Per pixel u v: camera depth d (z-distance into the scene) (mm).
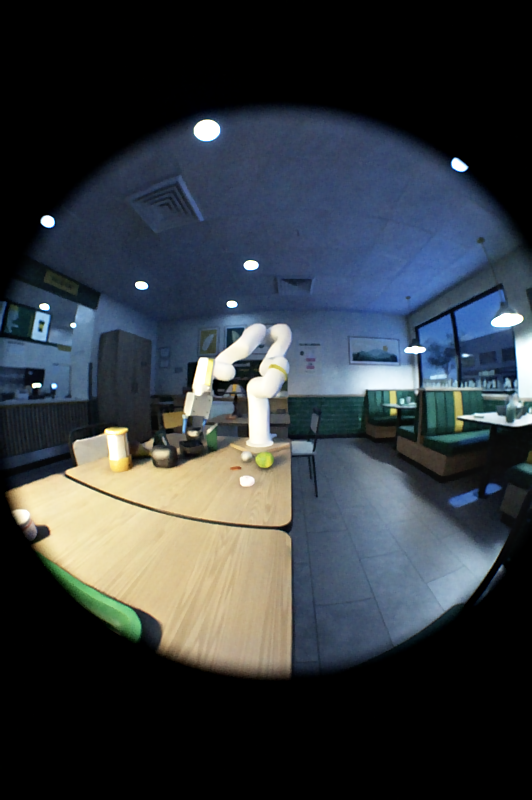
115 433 489
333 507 1467
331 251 1982
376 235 1576
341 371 3900
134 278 2171
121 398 2522
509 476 717
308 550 976
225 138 578
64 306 2227
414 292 2672
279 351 921
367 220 1382
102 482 396
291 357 3950
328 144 637
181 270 2245
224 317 4018
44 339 2182
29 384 1358
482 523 763
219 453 790
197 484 495
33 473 1078
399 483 1730
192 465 634
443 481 1525
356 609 501
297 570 811
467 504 1049
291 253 2070
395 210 1158
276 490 486
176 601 137
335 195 1134
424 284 2354
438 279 2113
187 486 476
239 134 560
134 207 979
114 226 1125
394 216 1240
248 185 1052
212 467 631
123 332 2490
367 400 3803
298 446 1897
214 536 289
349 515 1323
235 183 1017
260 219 1484
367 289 2851
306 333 3931
